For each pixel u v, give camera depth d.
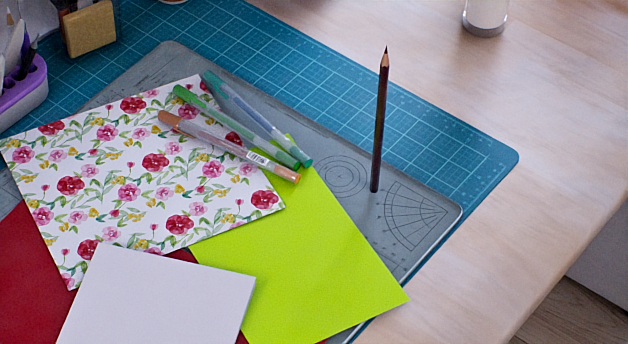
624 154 1.264
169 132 1.255
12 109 1.249
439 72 1.331
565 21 1.386
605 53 1.355
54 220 1.180
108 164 1.226
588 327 2.051
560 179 1.241
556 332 2.043
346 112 1.286
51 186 1.207
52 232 1.171
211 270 1.137
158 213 1.189
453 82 1.322
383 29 1.370
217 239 1.172
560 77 1.330
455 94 1.311
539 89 1.318
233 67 1.323
